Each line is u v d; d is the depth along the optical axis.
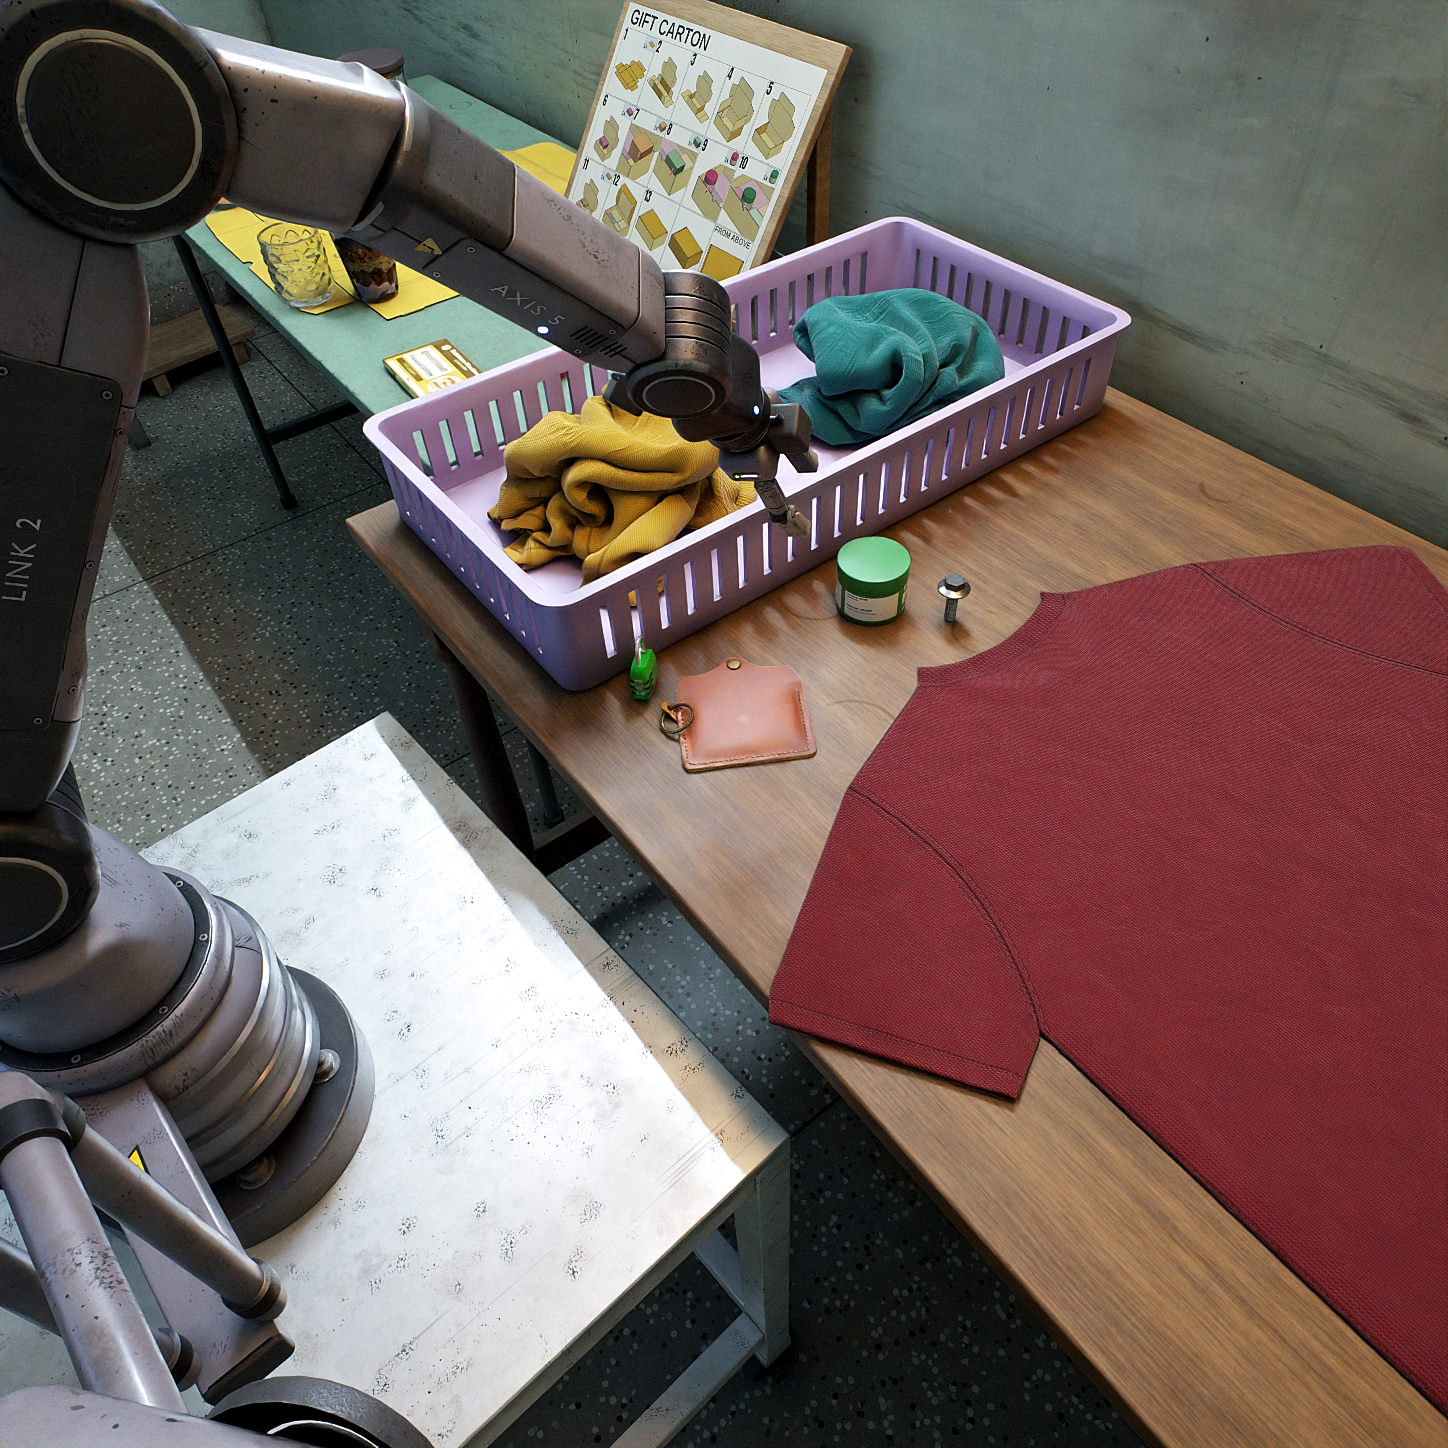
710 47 1.391
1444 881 0.741
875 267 1.294
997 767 0.824
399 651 2.123
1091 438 1.132
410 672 2.081
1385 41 0.856
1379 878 0.744
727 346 0.568
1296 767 0.814
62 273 0.383
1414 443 0.986
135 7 0.343
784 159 1.313
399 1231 0.730
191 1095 0.623
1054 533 1.025
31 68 0.338
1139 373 1.189
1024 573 0.986
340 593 2.252
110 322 0.401
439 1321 0.691
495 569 0.900
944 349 1.088
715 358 0.557
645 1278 0.712
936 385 1.082
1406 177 0.890
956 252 1.224
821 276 1.248
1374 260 0.940
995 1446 1.197
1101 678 0.885
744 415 0.607
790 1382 1.246
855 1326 1.283
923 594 0.972
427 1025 0.833
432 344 1.381
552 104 1.900
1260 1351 0.557
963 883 0.754
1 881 0.503
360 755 1.028
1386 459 1.014
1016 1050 0.667
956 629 0.938
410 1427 0.140
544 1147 0.765
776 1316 1.078
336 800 0.991
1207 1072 0.654
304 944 0.887
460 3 1.988
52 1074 0.583
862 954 0.718
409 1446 0.138
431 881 0.925
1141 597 0.951
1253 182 0.991
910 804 0.803
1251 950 0.710
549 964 0.866
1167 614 0.935
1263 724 0.844
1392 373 0.972
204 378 2.889
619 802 0.820
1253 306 1.047
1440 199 0.878
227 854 0.953
